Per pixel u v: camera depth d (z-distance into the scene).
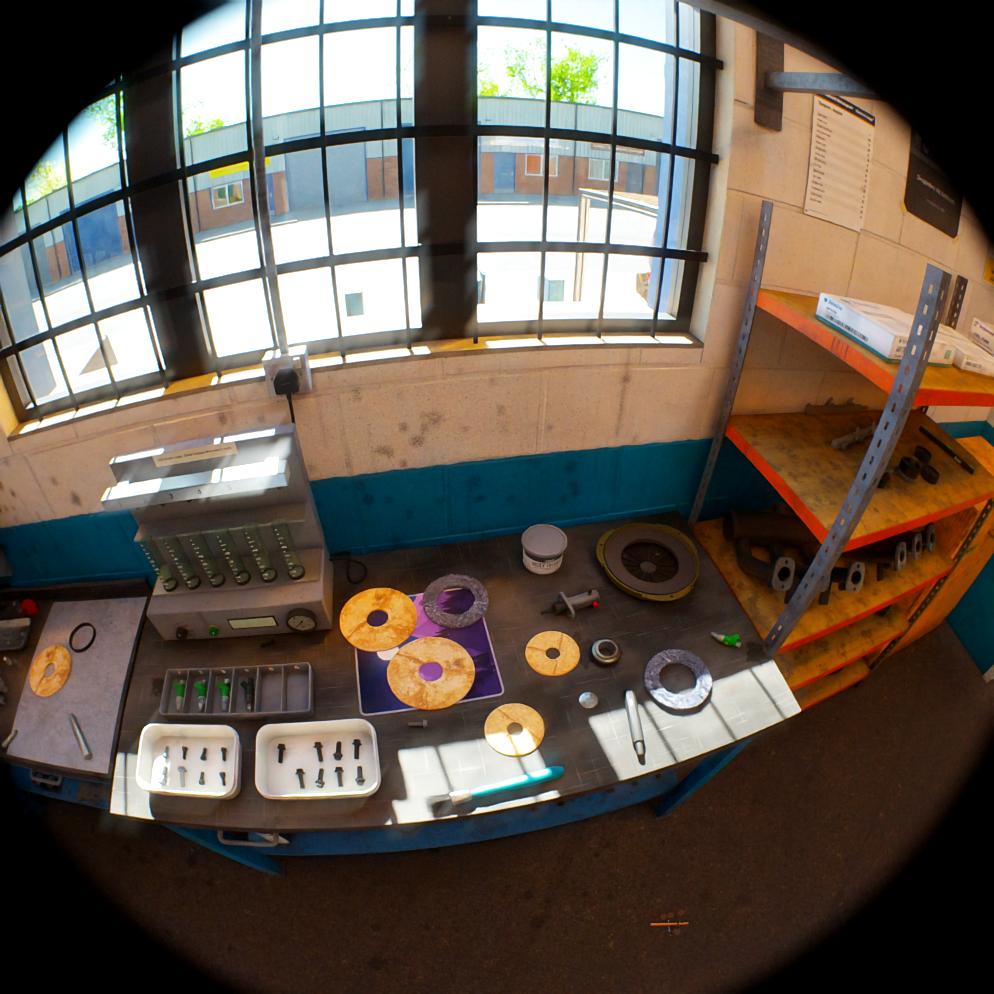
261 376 0.935
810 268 0.988
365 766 0.816
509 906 1.218
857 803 1.322
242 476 0.844
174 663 0.955
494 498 1.269
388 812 0.749
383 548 1.302
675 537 1.265
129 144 0.590
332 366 0.960
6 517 0.939
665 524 1.349
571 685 0.968
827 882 1.091
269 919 1.093
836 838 1.229
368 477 1.152
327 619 1.038
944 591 1.562
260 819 0.706
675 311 1.112
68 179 0.551
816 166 0.798
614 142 0.782
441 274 0.956
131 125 0.564
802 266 0.983
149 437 0.947
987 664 1.592
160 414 0.921
